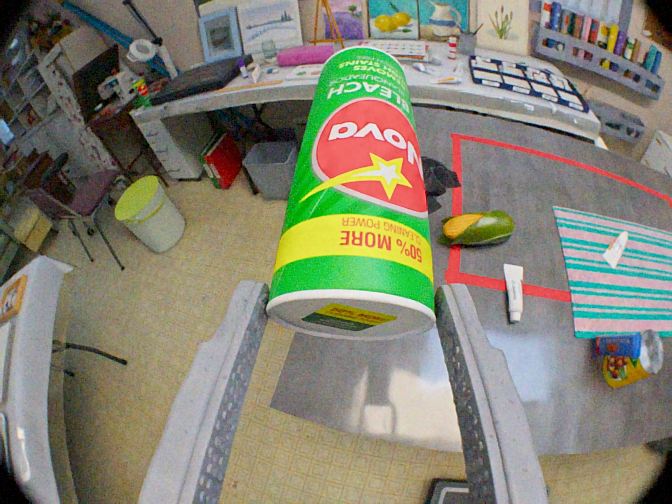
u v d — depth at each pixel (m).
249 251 1.498
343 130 0.121
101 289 1.525
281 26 1.201
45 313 0.692
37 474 0.319
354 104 0.130
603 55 0.737
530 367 0.361
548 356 0.362
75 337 1.337
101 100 1.507
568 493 0.580
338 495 0.808
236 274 1.429
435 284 0.471
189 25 1.301
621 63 0.703
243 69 1.056
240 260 1.475
